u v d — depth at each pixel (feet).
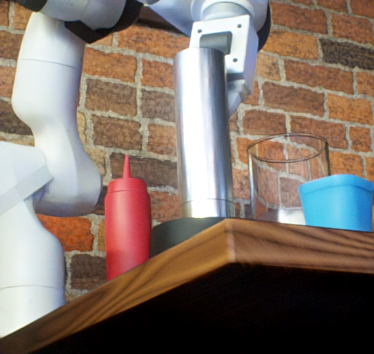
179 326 2.838
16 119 6.383
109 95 6.771
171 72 7.074
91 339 2.996
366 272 2.313
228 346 3.243
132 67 6.929
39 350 3.190
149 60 7.015
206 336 3.029
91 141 6.596
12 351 3.419
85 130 6.600
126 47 6.957
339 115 7.707
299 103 7.550
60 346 3.105
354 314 2.788
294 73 7.618
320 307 2.658
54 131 5.338
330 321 2.878
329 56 7.848
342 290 2.455
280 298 2.513
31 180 5.226
